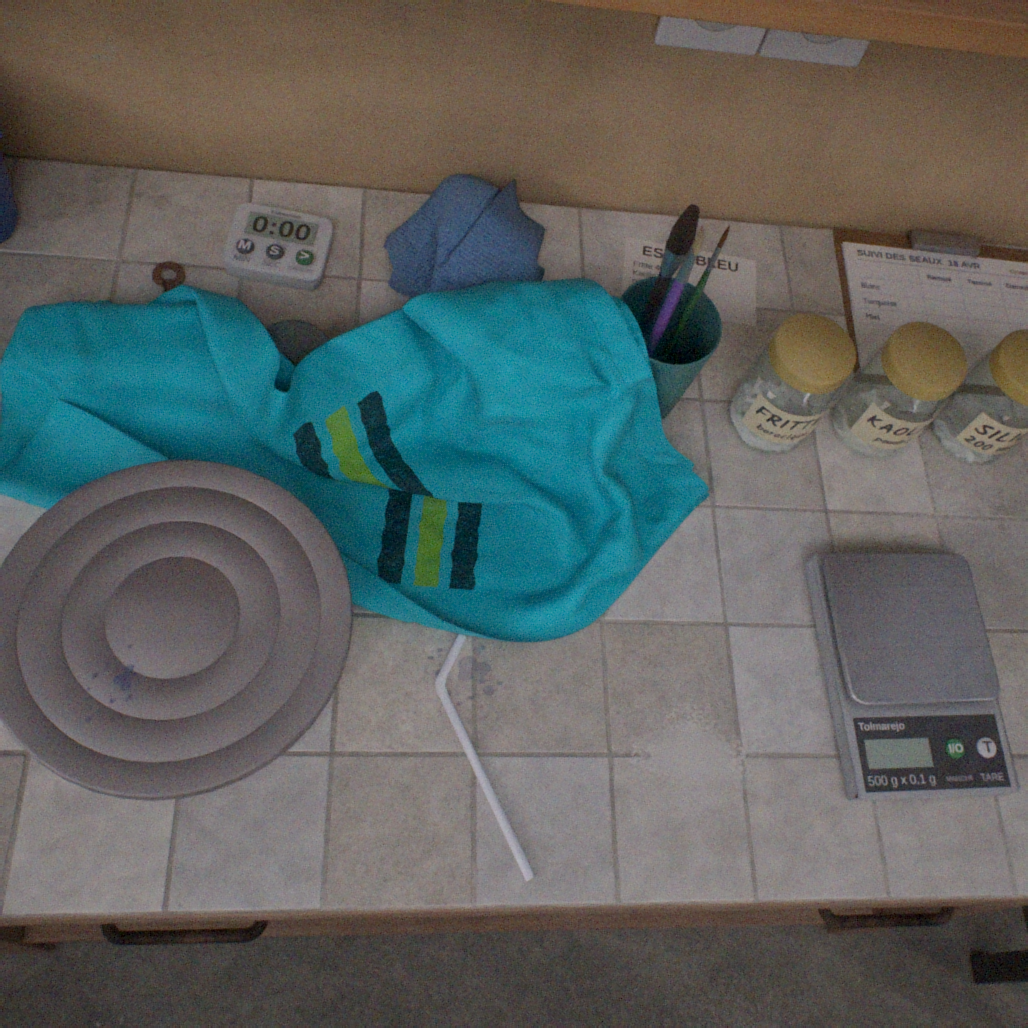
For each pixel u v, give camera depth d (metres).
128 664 0.651
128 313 0.809
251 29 0.829
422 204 0.987
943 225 1.066
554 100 0.904
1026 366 0.867
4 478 0.789
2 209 0.867
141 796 0.619
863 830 0.792
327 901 0.711
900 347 0.854
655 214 1.030
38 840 0.699
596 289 0.828
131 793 0.618
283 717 0.652
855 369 0.981
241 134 0.927
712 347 0.844
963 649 0.828
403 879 0.725
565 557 0.844
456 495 0.842
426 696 0.783
